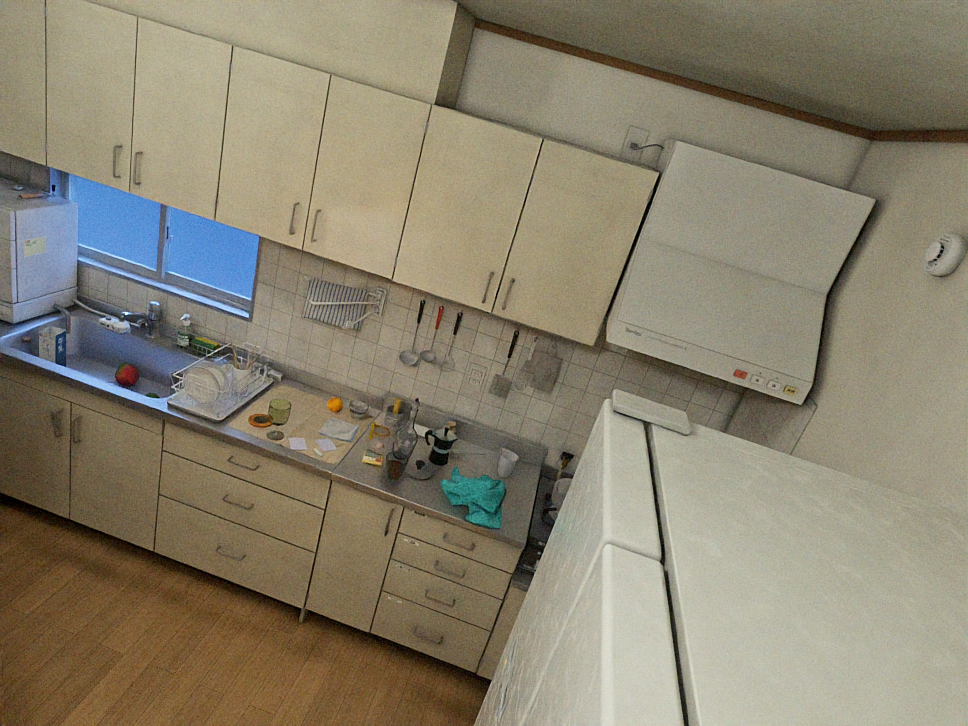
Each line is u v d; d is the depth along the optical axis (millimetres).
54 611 2508
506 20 2107
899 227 1792
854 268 1982
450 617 2568
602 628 513
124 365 2920
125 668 2375
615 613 524
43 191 2893
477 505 2433
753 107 2216
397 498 2387
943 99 1317
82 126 2389
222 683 2424
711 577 599
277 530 2595
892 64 1147
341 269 2750
